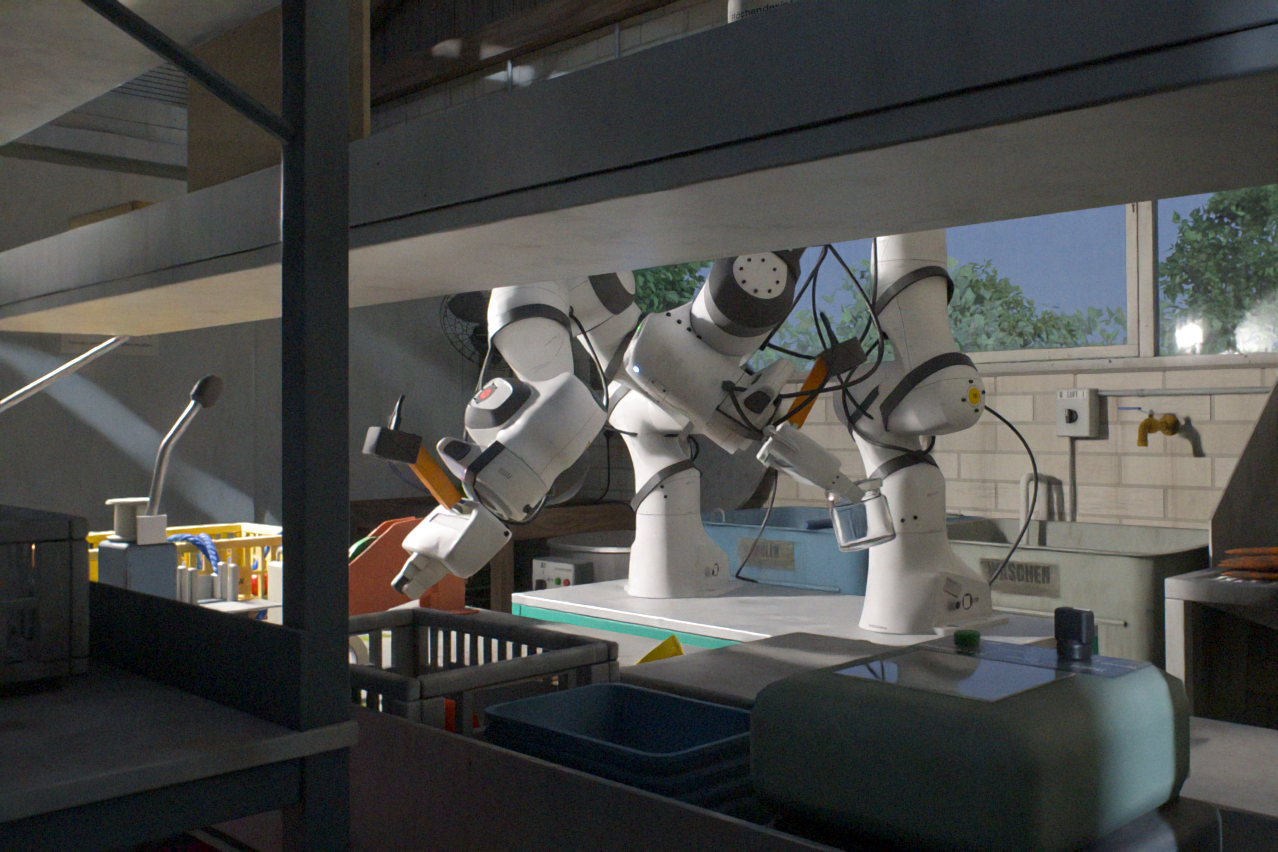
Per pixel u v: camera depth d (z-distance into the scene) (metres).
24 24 0.857
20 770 0.642
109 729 0.727
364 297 1.210
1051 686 0.623
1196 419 3.054
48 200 3.865
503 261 0.944
